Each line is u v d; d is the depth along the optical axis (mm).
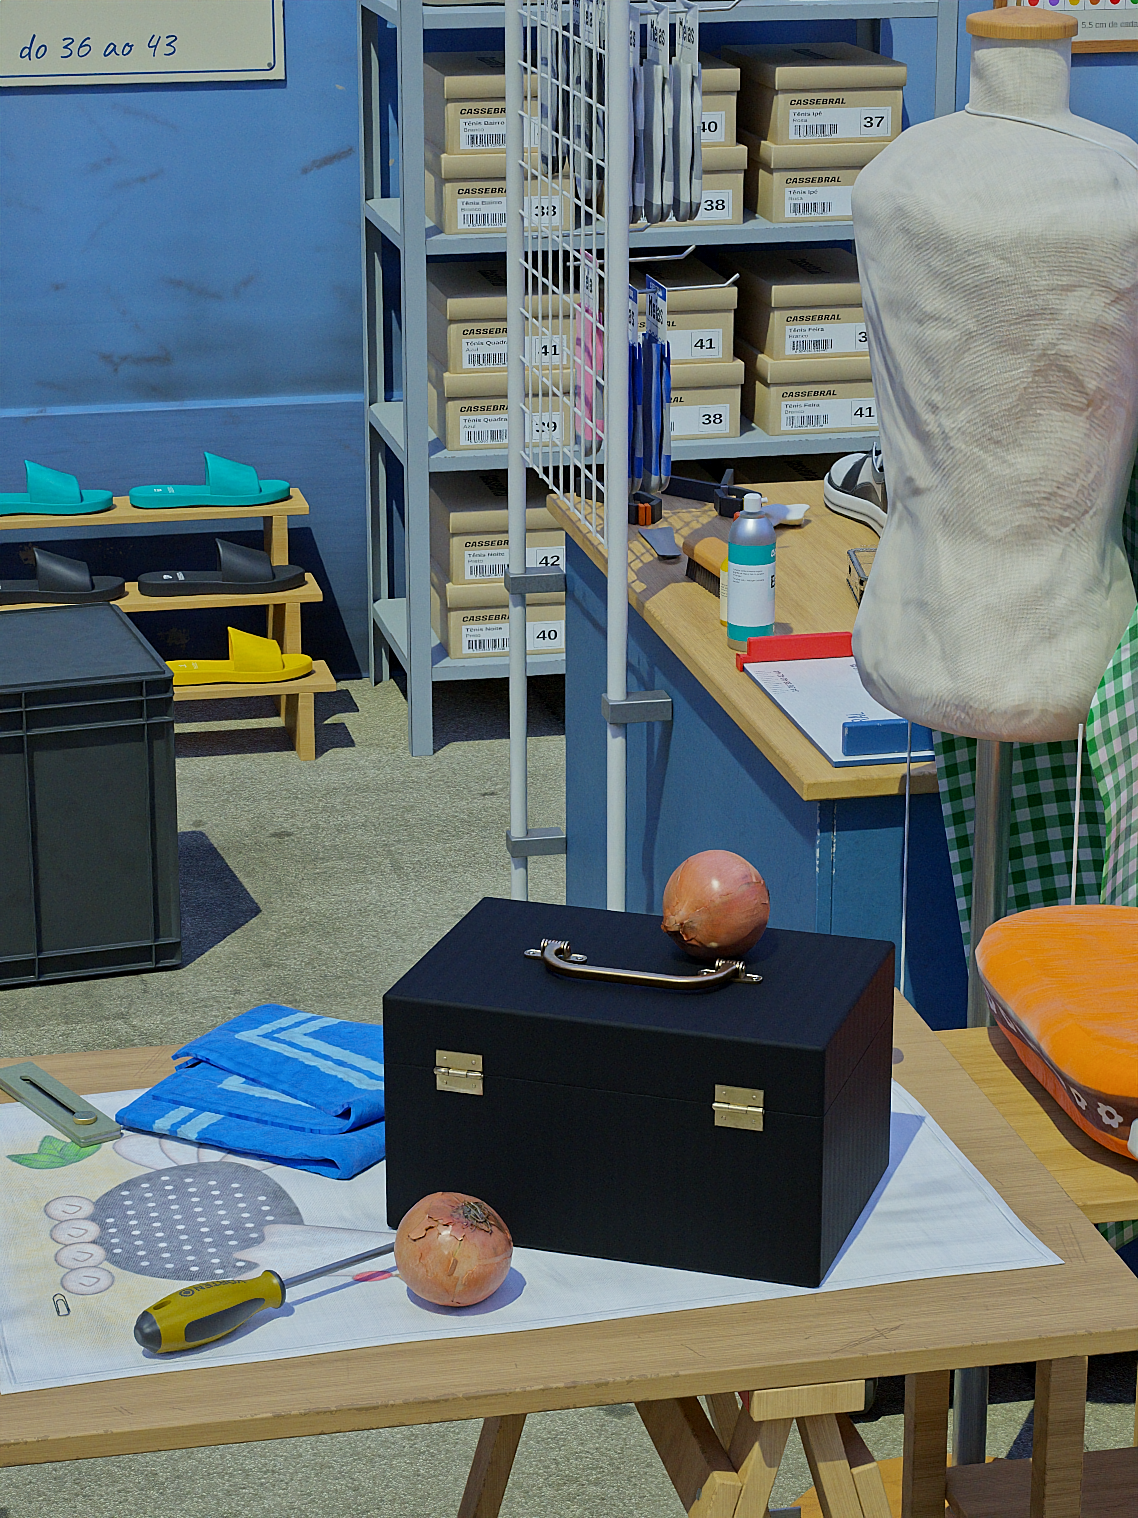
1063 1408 2568
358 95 5838
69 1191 2401
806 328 5700
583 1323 2212
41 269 5848
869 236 2884
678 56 3788
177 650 6083
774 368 5699
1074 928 2766
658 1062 2240
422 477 5594
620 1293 2249
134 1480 3461
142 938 4781
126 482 5977
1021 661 2878
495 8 5445
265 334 5959
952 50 5567
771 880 3492
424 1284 2203
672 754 3883
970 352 2816
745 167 5591
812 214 5640
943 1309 2230
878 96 5612
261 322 5951
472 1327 2204
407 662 5712
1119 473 2887
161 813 4737
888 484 2985
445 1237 2197
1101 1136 2558
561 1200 2292
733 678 3596
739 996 2285
